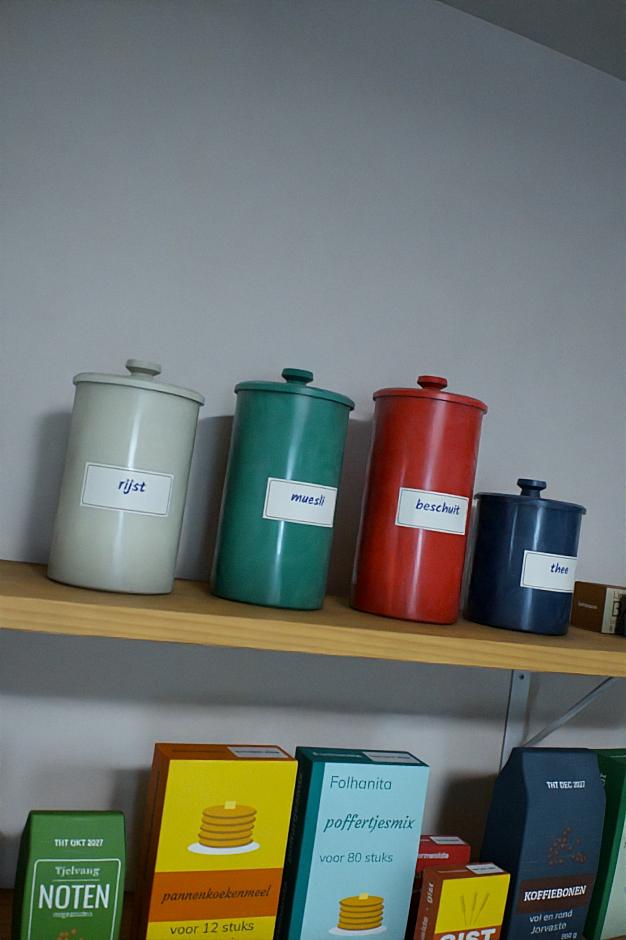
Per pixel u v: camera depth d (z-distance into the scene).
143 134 0.851
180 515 0.711
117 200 0.841
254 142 0.894
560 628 0.830
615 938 0.851
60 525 0.688
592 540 1.056
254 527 0.725
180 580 0.840
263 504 0.724
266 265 0.898
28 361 0.809
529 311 1.022
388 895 0.760
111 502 0.670
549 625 0.822
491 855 0.825
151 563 0.683
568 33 0.996
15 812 0.802
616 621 0.942
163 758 0.700
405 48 0.961
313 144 0.919
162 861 0.683
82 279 0.828
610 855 0.846
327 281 0.924
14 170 0.805
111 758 0.837
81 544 0.672
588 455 1.054
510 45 1.015
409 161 0.962
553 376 1.035
